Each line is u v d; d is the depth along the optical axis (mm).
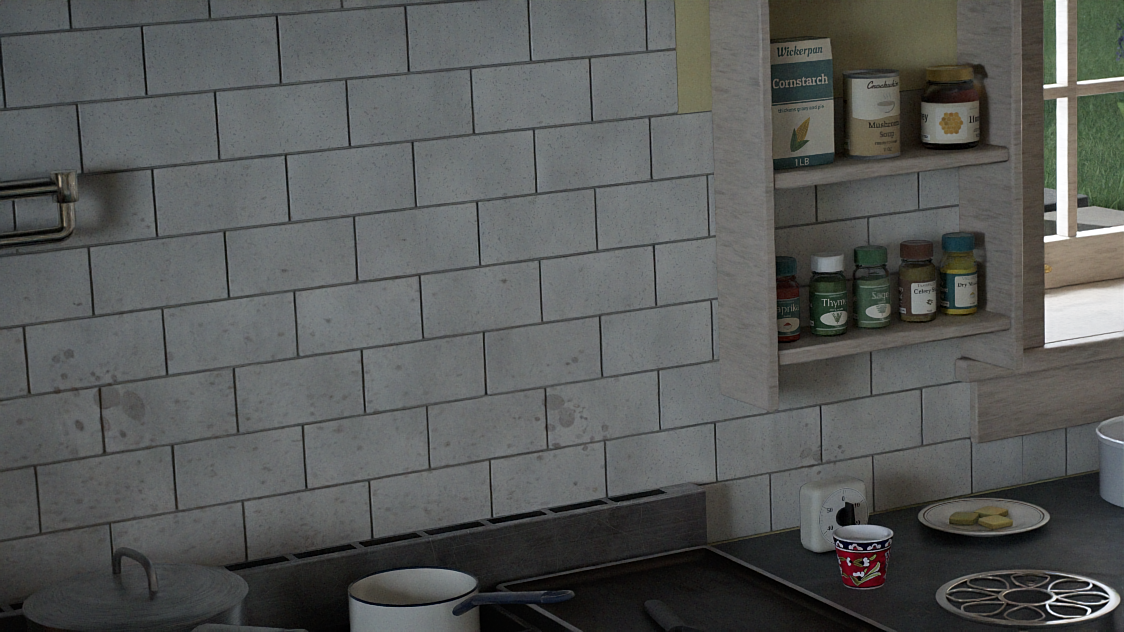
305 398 2856
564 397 3009
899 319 3163
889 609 2854
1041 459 3354
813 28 3089
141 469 2780
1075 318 3471
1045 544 3076
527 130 2933
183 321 2776
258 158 2787
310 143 2812
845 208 3151
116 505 2773
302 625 2849
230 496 2833
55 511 2742
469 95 2892
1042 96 3242
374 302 2877
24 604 2573
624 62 2977
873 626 2745
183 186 2752
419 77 2860
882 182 3171
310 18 2790
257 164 2787
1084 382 3346
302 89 2798
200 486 2814
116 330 2743
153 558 2802
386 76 2843
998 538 3108
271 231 2807
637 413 3059
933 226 3217
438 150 2885
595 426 3035
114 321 2740
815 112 3014
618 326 3028
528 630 2802
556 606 2894
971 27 3156
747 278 3013
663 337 3059
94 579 2597
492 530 2941
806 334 3097
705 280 3074
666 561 3035
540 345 2984
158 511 2797
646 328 3046
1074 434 3373
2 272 2676
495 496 2987
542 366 2989
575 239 2983
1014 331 3157
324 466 2880
